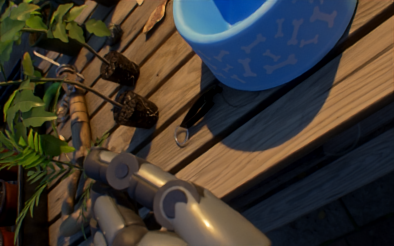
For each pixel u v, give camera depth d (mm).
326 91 278
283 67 288
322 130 271
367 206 933
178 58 434
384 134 723
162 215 131
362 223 931
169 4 486
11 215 536
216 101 364
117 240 128
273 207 857
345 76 270
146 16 524
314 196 791
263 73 296
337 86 272
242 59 283
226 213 125
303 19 255
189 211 126
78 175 497
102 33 368
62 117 645
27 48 3818
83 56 654
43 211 565
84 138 511
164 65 452
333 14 266
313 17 258
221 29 365
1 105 845
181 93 410
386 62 251
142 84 477
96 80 590
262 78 303
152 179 140
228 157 331
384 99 247
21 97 284
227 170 327
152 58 478
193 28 316
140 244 123
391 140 710
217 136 352
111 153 158
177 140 391
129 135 464
